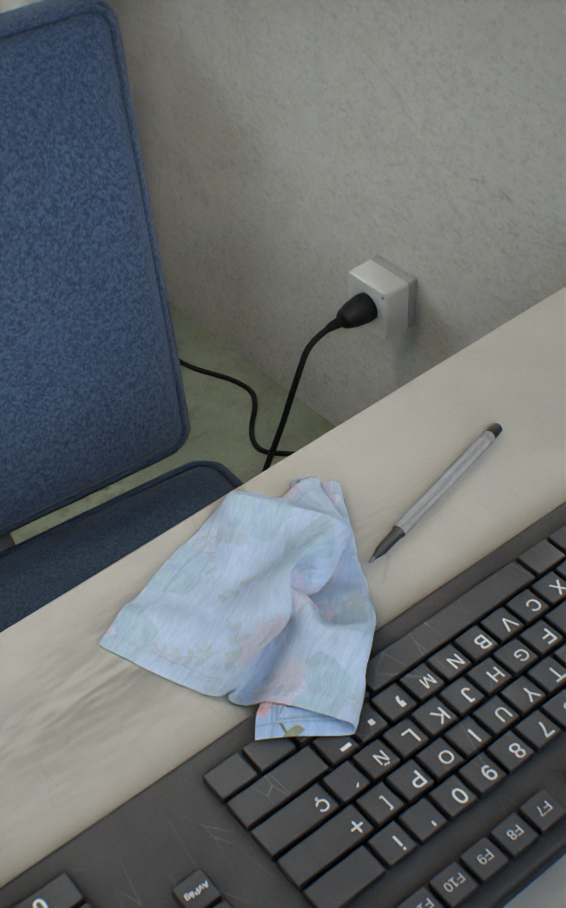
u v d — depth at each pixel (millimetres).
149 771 641
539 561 700
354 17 1429
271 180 1721
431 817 591
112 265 1037
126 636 700
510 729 630
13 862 609
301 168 1652
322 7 1464
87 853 592
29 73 918
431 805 596
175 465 1861
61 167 966
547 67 1243
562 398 829
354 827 589
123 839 596
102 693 677
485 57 1301
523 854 583
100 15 938
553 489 770
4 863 609
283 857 580
